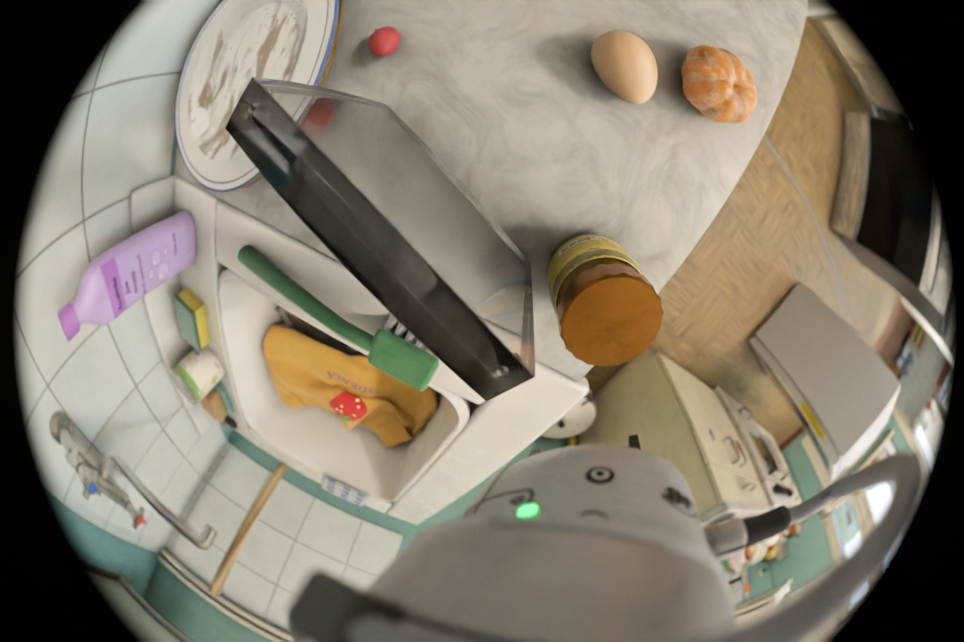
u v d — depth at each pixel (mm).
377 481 549
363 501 538
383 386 508
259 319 394
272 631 248
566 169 175
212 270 255
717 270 970
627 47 96
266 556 416
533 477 71
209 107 138
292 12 96
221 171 164
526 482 70
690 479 658
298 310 267
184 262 227
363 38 129
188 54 79
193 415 392
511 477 77
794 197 692
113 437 148
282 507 546
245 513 467
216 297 279
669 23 95
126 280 133
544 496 60
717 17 74
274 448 491
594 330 146
